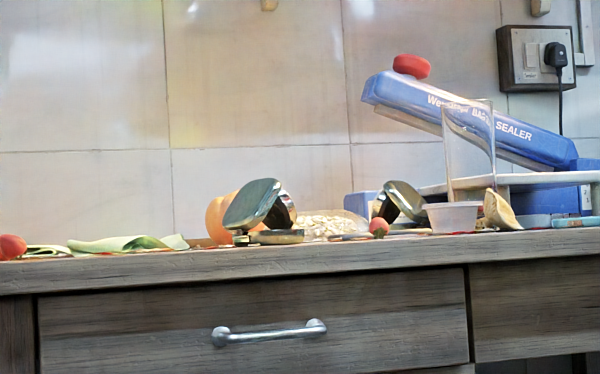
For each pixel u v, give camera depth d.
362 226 1.412
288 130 1.555
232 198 1.252
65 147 1.446
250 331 0.941
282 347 0.949
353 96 1.594
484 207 1.102
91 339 0.894
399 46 1.626
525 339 1.052
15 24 1.436
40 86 1.441
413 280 0.997
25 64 1.436
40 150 1.434
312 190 1.560
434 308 1.002
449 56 1.653
